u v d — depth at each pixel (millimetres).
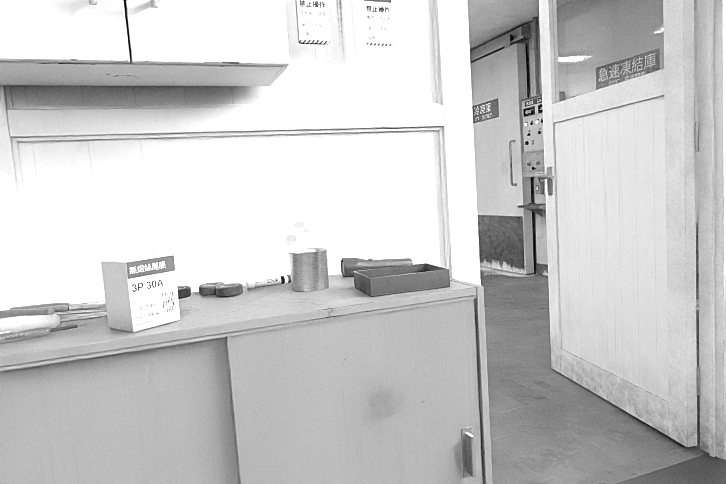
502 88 5746
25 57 882
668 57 1868
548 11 2578
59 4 893
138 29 938
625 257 2198
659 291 2024
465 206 1424
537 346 3262
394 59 1349
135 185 1159
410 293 1010
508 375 2809
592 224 2399
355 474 972
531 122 5326
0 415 788
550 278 2769
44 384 805
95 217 1136
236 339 880
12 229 1065
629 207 2149
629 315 2204
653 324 2071
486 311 4233
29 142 1084
